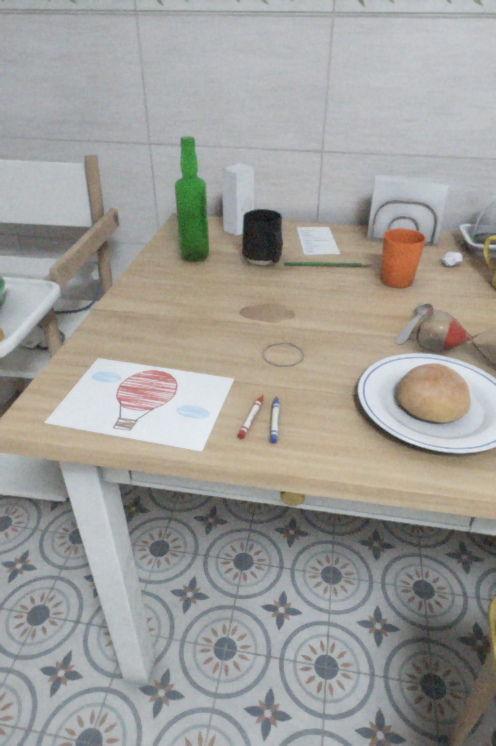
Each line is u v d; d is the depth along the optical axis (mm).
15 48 1163
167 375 754
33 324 864
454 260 1037
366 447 639
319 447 639
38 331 1210
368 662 1162
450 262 1037
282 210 1269
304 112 1137
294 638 1205
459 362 751
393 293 957
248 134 1183
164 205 1314
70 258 1007
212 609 1261
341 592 1296
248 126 1173
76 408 696
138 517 1478
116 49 1129
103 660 1166
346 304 924
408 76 1066
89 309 1292
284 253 1098
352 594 1292
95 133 1240
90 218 1213
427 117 1102
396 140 1138
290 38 1063
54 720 1071
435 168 1156
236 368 770
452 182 1167
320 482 602
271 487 621
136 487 1566
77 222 1221
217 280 998
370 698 1104
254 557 1375
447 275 1016
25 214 1229
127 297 944
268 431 661
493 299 939
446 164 1148
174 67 1130
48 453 655
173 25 1085
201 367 772
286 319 882
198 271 1029
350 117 1127
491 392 701
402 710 1086
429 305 904
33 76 1191
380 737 1047
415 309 891
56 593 1293
